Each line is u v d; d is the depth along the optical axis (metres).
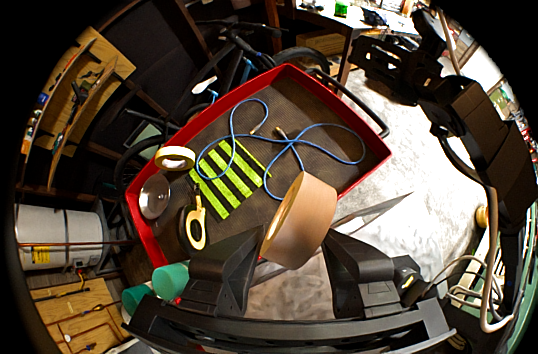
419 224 0.442
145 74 0.643
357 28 0.386
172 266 0.275
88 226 0.838
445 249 1.093
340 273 0.107
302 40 0.763
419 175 1.158
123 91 0.620
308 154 0.430
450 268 1.070
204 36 0.634
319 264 0.478
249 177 0.445
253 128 0.451
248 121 0.454
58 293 0.457
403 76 0.097
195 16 0.401
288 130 0.439
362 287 0.066
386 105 1.209
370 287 0.066
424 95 0.084
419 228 0.442
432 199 1.133
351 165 0.416
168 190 0.465
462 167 0.069
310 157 0.429
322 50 0.901
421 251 0.437
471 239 1.028
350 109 0.365
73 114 0.247
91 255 0.865
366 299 0.061
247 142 0.451
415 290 0.336
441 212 1.114
